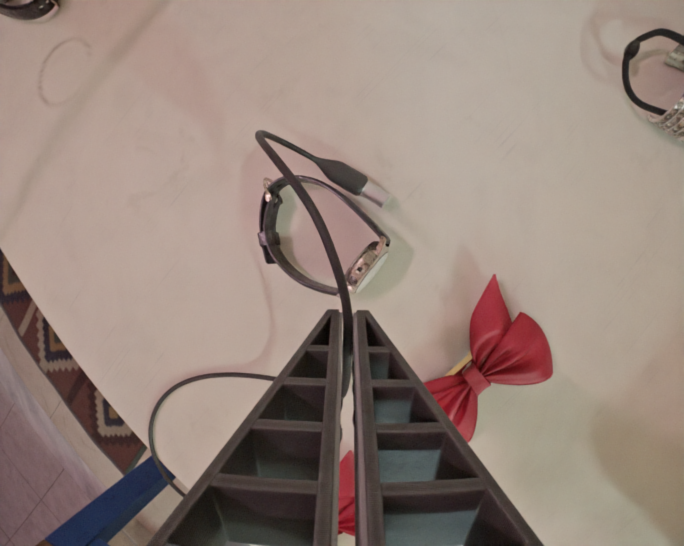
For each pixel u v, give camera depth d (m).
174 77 0.231
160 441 0.237
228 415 0.229
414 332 0.211
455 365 0.208
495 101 0.202
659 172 0.187
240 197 0.225
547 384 0.200
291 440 0.074
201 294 0.229
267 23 0.221
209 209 0.228
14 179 0.255
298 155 0.219
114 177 0.238
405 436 0.073
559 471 0.199
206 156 0.228
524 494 0.202
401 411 0.091
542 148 0.198
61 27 0.247
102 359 0.242
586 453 0.196
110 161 0.239
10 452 1.183
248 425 0.074
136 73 0.235
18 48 0.255
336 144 0.216
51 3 0.241
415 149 0.209
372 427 0.074
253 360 0.225
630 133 0.189
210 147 0.227
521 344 0.182
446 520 0.061
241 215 0.225
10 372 1.166
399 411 0.091
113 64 0.239
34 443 1.158
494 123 0.202
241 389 0.227
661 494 0.188
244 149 0.224
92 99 0.242
